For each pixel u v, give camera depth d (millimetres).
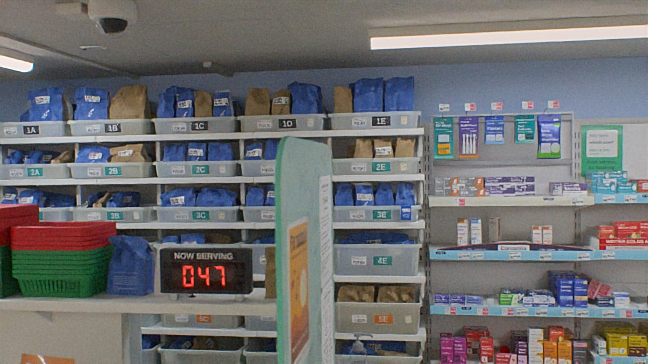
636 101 2929
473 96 3040
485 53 2771
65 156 3012
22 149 3283
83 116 2938
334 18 2064
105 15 1762
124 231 3171
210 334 2863
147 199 3285
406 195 2734
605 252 2673
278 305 1111
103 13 1759
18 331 1906
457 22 2151
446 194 2966
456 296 2786
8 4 1825
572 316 2700
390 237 2907
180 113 2869
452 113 3058
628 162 2917
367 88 2767
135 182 2893
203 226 2851
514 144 2993
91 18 1793
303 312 1310
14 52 2525
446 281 3063
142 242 1826
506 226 3012
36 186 3371
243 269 1687
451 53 2758
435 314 3077
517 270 3011
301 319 1286
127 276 1823
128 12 1787
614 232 2674
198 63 2916
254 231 3204
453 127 3033
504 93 3018
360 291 2794
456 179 2956
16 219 1857
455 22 2151
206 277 1704
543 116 2797
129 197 3048
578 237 2961
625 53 2829
